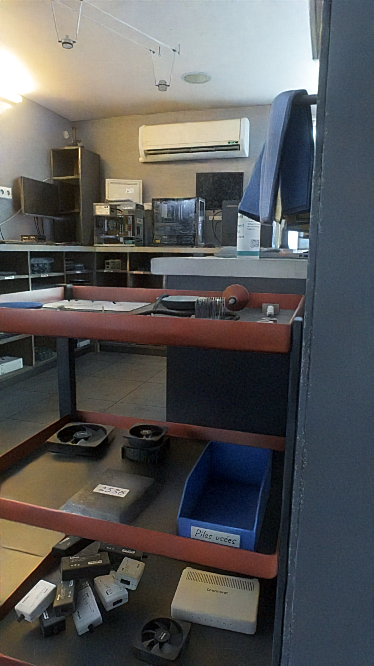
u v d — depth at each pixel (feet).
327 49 1.572
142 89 11.543
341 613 1.904
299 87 11.240
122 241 13.032
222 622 2.914
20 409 8.403
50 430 3.398
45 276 10.651
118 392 9.502
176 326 1.903
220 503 2.528
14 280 10.163
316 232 1.688
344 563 1.862
